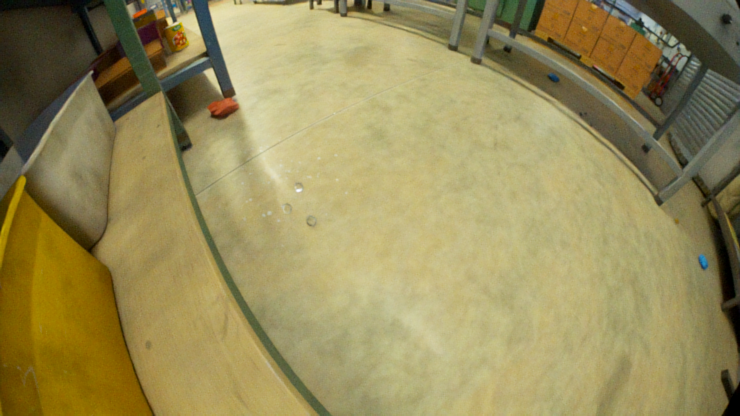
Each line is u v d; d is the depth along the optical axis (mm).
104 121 260
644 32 2446
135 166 248
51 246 79
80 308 86
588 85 555
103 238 178
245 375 126
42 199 92
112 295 138
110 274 154
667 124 477
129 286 152
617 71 1042
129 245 178
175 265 172
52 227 87
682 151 646
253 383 123
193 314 148
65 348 51
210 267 174
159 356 121
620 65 988
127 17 232
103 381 66
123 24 234
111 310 124
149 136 288
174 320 142
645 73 805
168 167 244
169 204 211
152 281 159
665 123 487
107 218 195
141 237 185
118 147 279
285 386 125
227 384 120
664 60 1298
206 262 176
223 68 578
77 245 116
